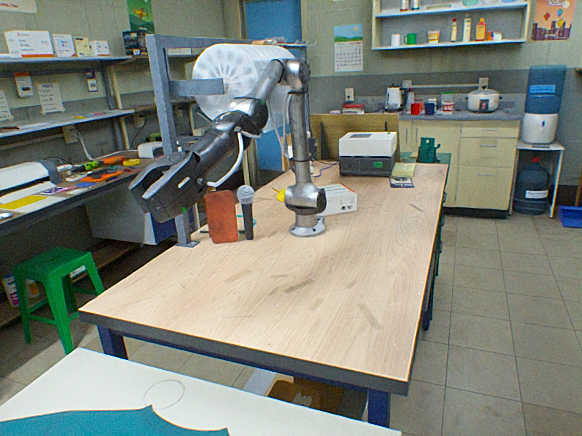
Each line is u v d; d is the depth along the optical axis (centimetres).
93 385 79.2
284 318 83.1
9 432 68.8
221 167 451.4
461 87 374.4
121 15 304.5
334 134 214.2
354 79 406.3
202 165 79.2
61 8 258.8
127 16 309.9
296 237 120.9
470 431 158.1
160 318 85.3
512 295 244.5
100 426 69.3
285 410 71.2
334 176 181.1
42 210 187.9
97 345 220.9
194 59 367.5
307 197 117.7
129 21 312.1
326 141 219.1
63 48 241.1
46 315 251.0
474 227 342.3
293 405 72.1
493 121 326.6
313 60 414.4
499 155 333.5
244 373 195.2
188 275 102.4
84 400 75.6
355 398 156.3
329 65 410.3
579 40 331.1
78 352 88.9
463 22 355.1
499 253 296.1
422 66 380.2
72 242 281.4
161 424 69.3
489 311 230.8
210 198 114.6
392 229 122.6
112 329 91.7
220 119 85.2
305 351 73.3
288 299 89.6
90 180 227.8
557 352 196.4
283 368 73.8
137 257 322.6
